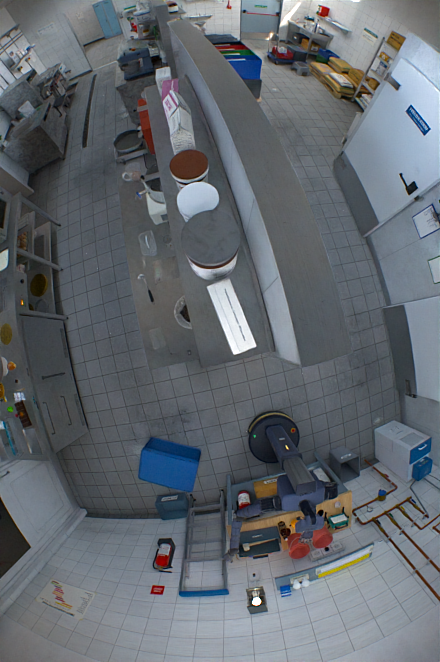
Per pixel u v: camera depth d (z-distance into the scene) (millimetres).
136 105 2167
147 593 1150
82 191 2614
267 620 756
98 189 2605
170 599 1089
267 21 1956
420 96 658
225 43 590
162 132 789
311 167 2523
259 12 1653
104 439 2499
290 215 486
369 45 1208
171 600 1077
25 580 830
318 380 2444
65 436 1941
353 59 1854
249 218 616
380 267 2367
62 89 2347
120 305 2540
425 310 1717
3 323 1661
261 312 734
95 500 2478
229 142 549
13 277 1671
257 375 2469
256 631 659
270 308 659
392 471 1988
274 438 1883
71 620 580
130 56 1365
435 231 1383
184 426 2476
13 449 1517
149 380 2503
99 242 2575
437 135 790
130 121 2638
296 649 392
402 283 2057
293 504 1221
